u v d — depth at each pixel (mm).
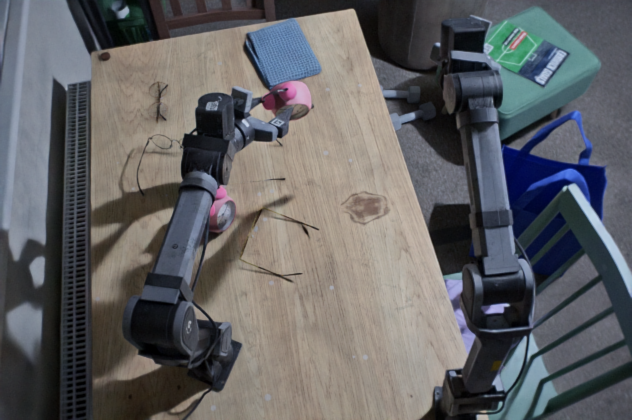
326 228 1283
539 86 1987
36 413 1180
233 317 1188
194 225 831
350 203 1313
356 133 1409
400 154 1375
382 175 1347
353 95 1468
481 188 780
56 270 1434
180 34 2655
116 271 1246
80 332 1315
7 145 1192
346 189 1331
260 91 1483
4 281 1057
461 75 797
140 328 741
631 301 1063
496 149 787
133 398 1112
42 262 1356
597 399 1808
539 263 1982
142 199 1334
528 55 2053
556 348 1893
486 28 889
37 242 1347
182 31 2664
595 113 2365
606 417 1781
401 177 1343
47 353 1290
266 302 1202
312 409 1094
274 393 1110
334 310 1189
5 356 1096
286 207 1312
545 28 2128
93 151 1405
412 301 1194
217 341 973
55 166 1557
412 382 1113
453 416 1013
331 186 1336
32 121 1446
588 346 1893
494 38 2098
